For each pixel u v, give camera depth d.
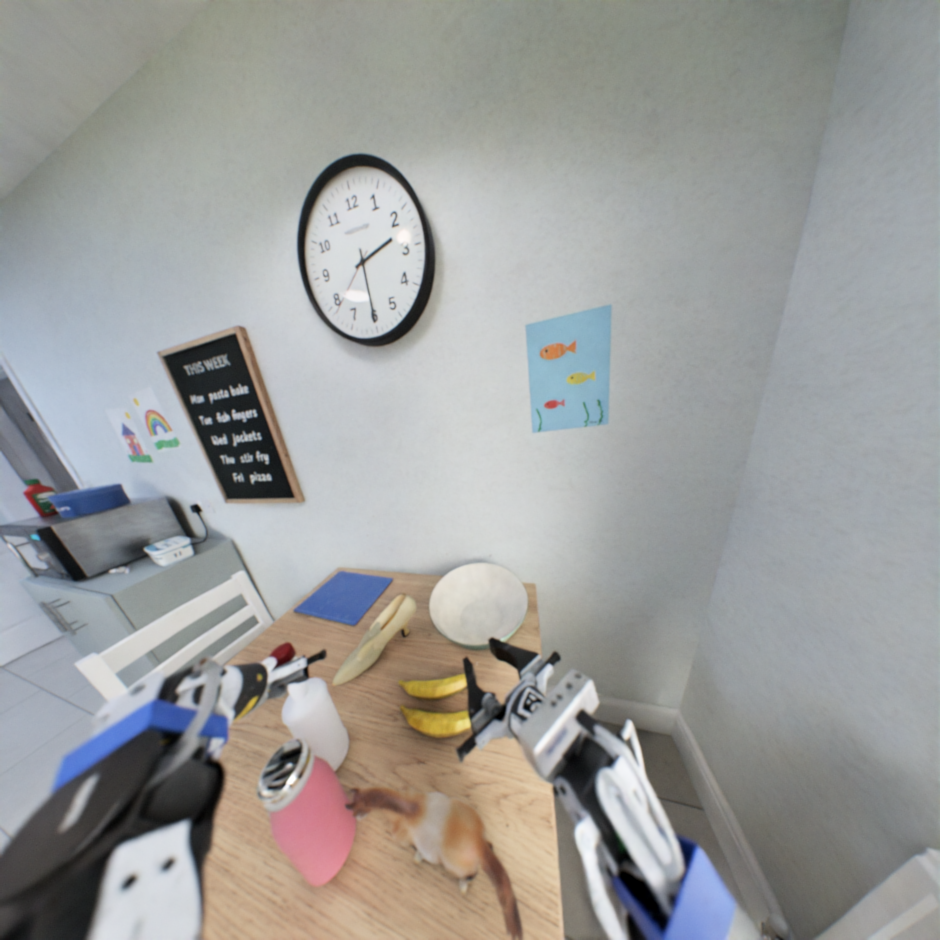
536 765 0.182
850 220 0.360
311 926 0.276
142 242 0.780
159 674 0.201
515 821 0.335
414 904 0.283
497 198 0.521
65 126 0.699
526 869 0.297
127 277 0.842
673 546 0.671
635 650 0.818
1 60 0.561
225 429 0.944
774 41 0.365
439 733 0.425
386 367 0.712
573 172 0.477
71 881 0.106
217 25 0.539
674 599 0.722
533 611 0.685
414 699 0.501
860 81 0.334
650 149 0.440
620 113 0.434
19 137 0.706
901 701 0.328
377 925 0.273
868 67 0.325
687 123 0.418
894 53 0.300
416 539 0.903
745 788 0.586
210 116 0.607
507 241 0.542
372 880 0.302
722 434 0.558
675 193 0.451
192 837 0.134
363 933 0.269
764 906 0.519
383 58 0.490
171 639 0.969
